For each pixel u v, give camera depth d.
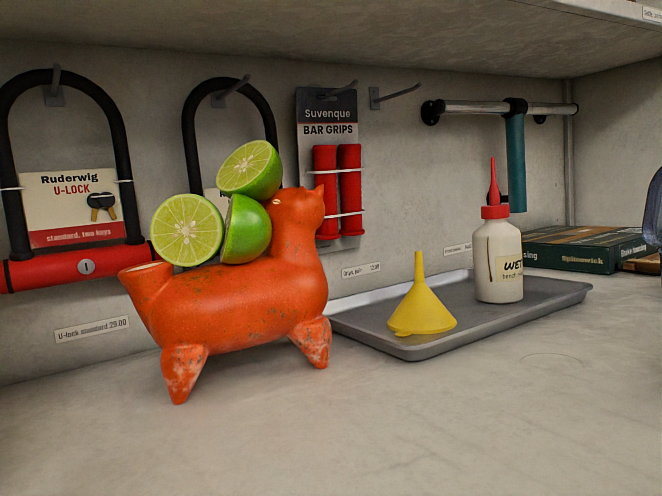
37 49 0.476
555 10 0.535
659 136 0.858
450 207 0.819
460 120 0.819
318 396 0.385
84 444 0.343
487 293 0.590
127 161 0.492
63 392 0.446
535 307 0.505
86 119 0.504
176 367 0.385
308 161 0.631
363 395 0.379
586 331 0.475
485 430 0.311
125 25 0.458
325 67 0.663
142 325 0.550
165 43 0.521
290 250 0.440
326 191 0.616
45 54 0.480
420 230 0.783
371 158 0.718
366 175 0.715
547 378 0.378
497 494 0.249
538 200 0.958
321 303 0.439
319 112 0.627
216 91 0.578
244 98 0.600
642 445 0.279
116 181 0.490
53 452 0.336
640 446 0.278
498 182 0.886
